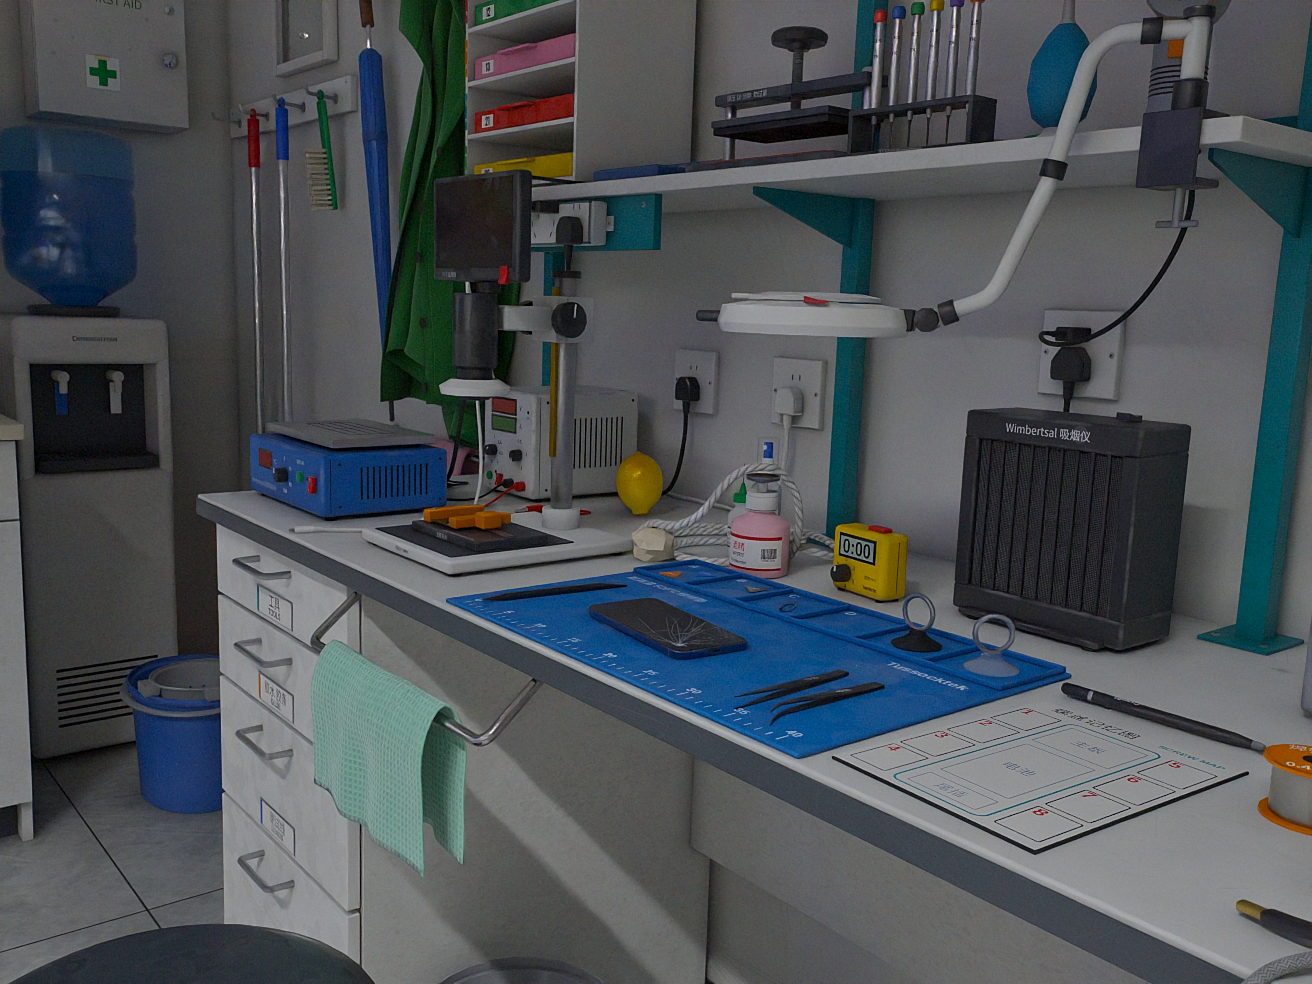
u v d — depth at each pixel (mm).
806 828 1478
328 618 1204
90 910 2024
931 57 1091
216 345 3051
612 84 1510
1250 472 1069
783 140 1370
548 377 1867
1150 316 1131
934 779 700
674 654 910
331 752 1132
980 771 715
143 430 2744
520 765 1459
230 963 922
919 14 1101
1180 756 753
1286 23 1020
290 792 1453
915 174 1099
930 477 1348
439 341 1904
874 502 1416
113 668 2676
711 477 1646
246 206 2949
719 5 1565
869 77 1210
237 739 1593
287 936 967
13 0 2670
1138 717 831
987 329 1274
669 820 1632
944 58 1293
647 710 832
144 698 2363
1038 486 1029
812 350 1478
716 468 1636
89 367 2653
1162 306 1121
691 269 1647
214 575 3135
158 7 2734
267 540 1390
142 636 2705
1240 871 605
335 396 2618
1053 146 916
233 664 1585
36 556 2544
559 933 1538
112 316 2660
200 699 2342
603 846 1563
